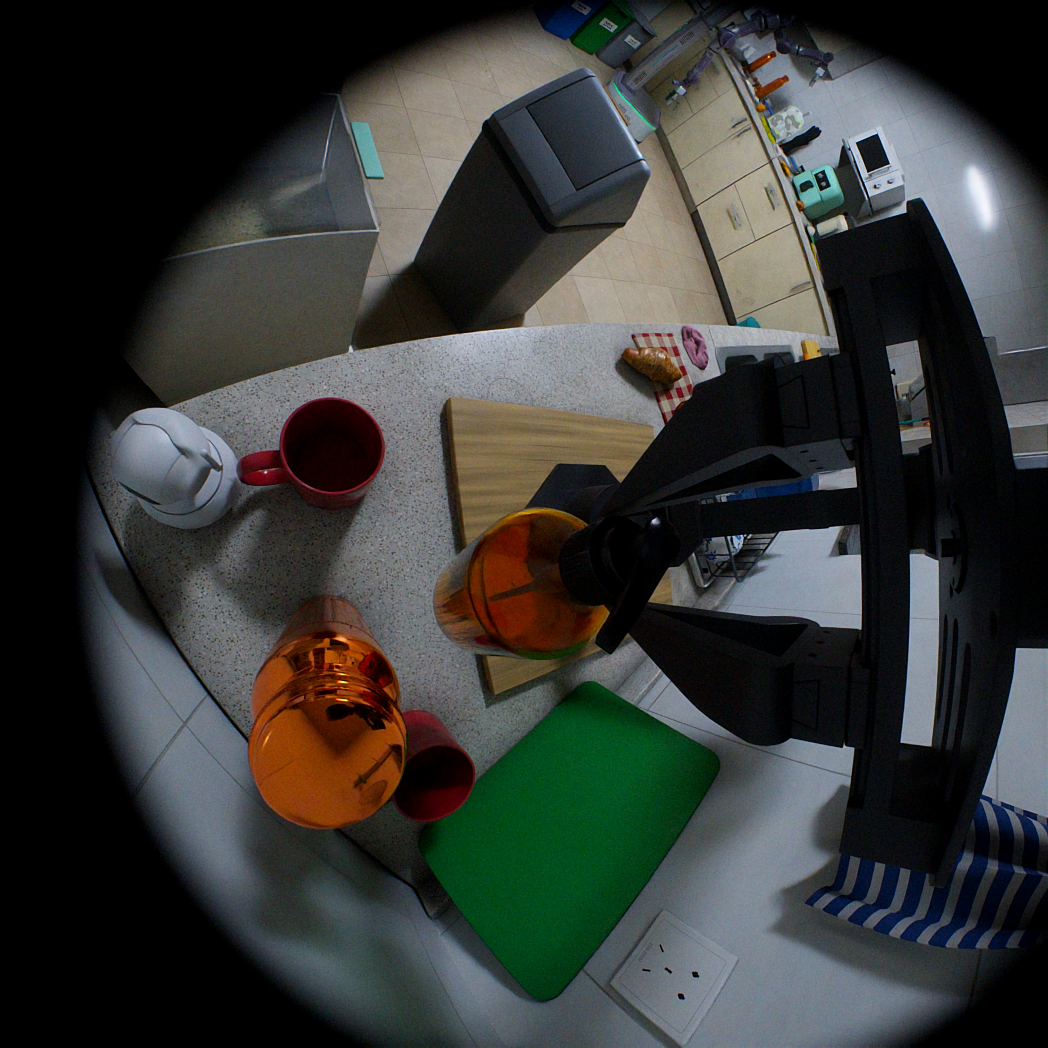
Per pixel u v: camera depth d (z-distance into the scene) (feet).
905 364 7.779
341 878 0.703
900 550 0.202
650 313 6.337
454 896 0.905
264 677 0.358
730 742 1.391
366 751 0.310
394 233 2.998
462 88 3.151
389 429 1.098
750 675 0.242
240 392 0.742
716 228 7.354
